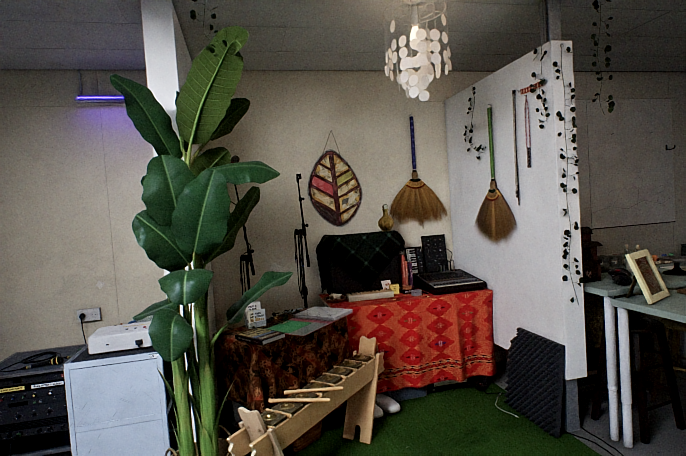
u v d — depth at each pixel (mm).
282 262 3570
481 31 2988
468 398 3200
